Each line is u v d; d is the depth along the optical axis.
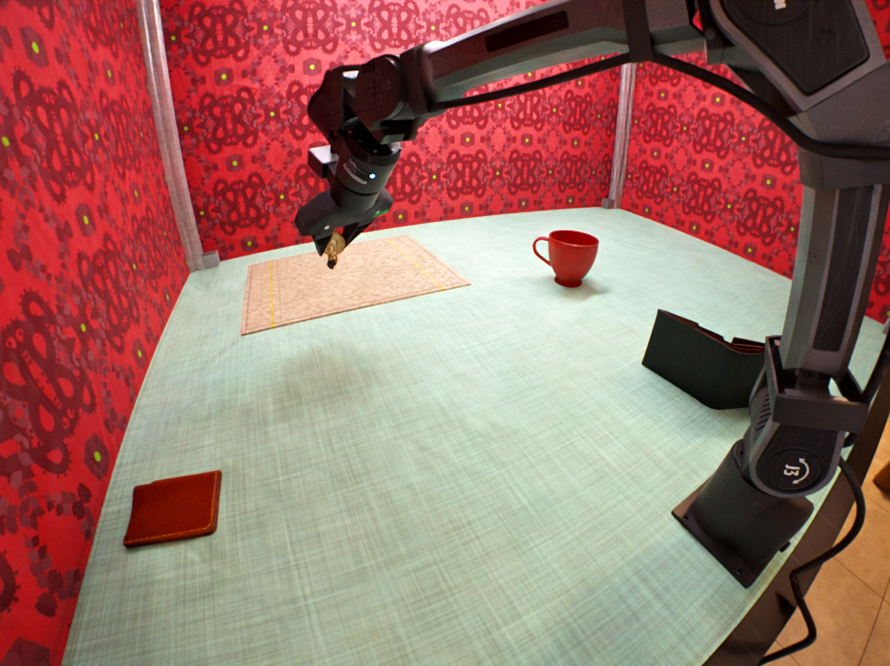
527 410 0.421
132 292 0.458
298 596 0.230
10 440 0.177
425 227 1.041
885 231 0.548
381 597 0.236
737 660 0.171
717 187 0.946
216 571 0.236
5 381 0.185
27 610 0.142
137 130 0.511
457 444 0.378
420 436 0.387
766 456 0.191
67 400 0.259
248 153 0.767
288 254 0.876
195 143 0.695
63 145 0.289
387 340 0.546
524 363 0.498
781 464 0.186
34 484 0.188
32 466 0.192
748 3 0.109
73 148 0.310
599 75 1.061
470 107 0.954
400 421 0.406
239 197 0.808
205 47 0.600
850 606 0.626
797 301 0.173
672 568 0.242
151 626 0.186
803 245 0.165
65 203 0.295
